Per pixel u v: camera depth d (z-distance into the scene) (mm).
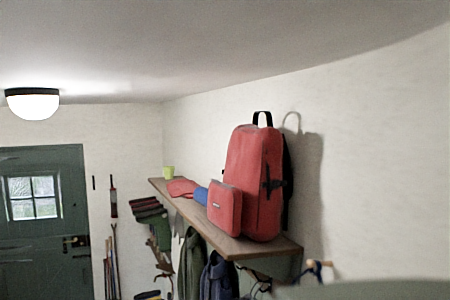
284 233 1111
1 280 2987
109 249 3052
